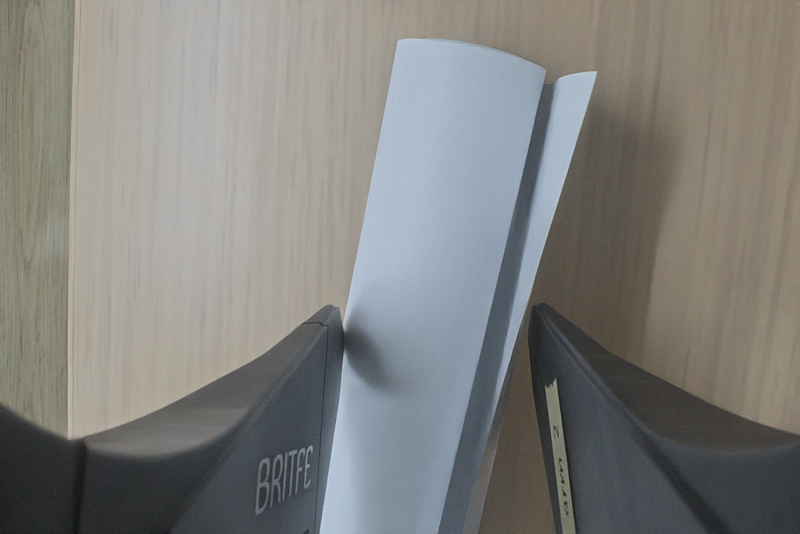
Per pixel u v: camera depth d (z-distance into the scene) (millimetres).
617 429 86
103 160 188
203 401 91
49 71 1191
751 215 157
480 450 166
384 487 150
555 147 139
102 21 184
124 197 188
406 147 142
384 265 146
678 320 163
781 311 158
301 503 114
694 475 65
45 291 1239
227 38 177
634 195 162
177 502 65
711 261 160
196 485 70
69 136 1197
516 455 174
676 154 159
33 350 1258
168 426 81
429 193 141
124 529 55
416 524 154
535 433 173
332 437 140
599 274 165
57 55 1185
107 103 186
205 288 186
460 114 138
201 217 184
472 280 146
